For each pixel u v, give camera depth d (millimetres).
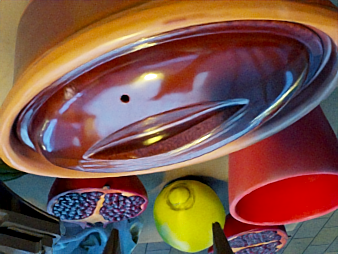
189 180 705
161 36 373
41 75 379
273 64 385
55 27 402
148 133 421
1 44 486
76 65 370
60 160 438
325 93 431
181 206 676
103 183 609
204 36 376
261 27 377
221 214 700
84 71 393
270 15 358
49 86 402
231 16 354
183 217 675
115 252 261
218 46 375
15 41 485
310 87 442
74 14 395
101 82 388
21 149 461
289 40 388
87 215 653
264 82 387
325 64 425
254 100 392
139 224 757
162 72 378
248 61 379
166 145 411
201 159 492
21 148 461
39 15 423
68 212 641
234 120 398
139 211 660
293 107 454
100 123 400
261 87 388
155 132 420
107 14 379
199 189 690
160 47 377
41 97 411
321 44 400
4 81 525
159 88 381
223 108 399
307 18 365
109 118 397
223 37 376
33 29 423
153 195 747
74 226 767
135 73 380
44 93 407
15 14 460
